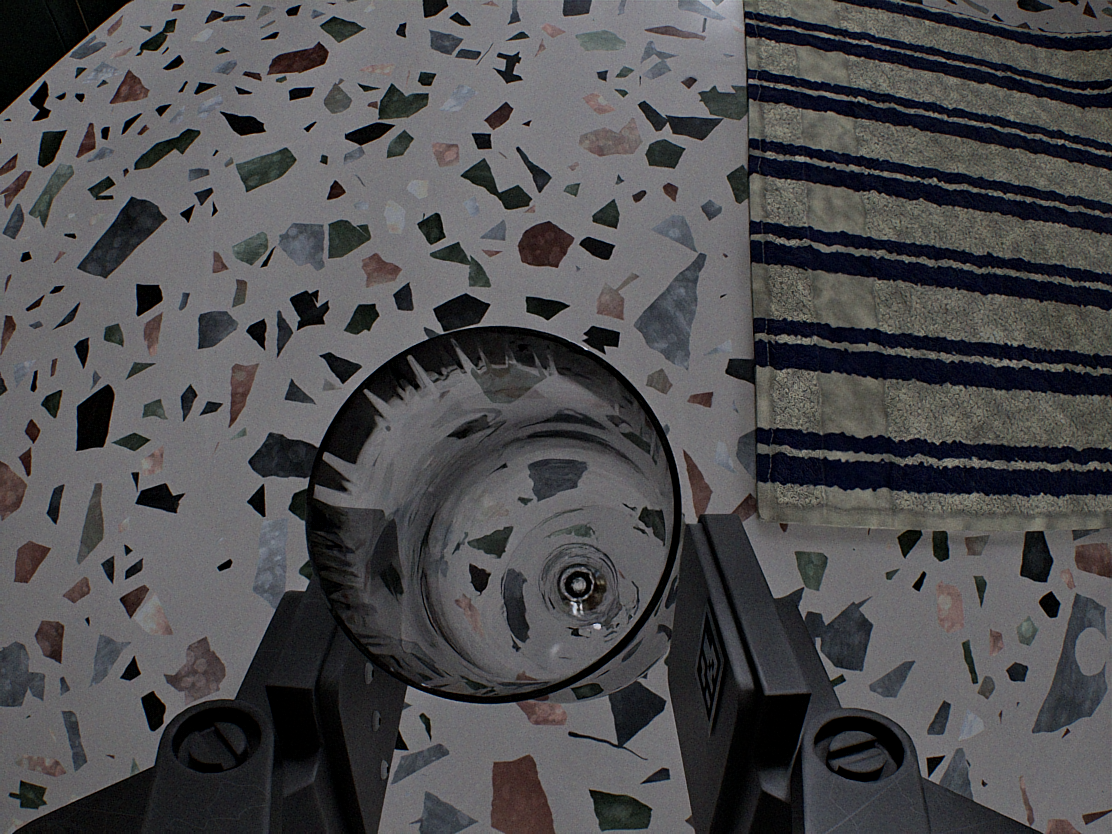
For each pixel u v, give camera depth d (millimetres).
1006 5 561
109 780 344
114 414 413
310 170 471
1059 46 535
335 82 497
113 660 366
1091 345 440
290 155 475
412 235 455
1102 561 395
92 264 447
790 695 74
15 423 409
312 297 440
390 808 349
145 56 512
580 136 483
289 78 499
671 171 475
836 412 418
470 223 458
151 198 464
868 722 73
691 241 457
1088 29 560
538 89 496
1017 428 418
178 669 367
